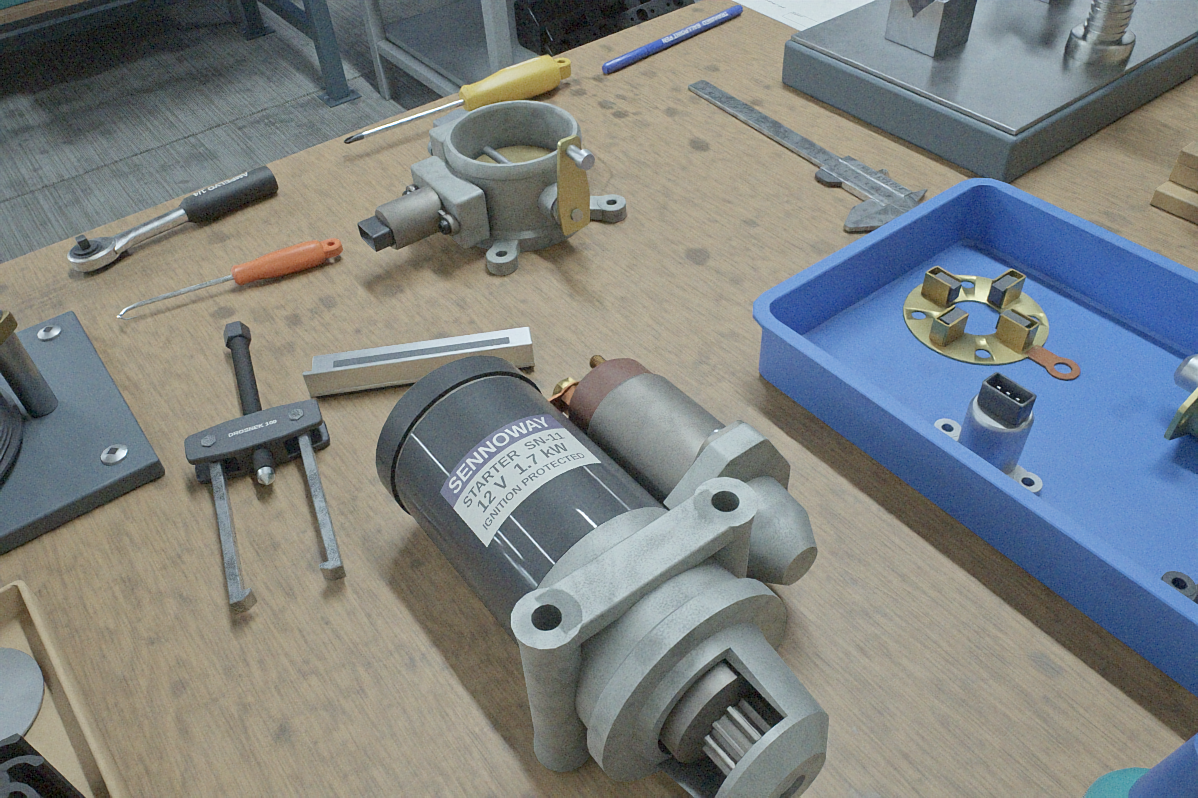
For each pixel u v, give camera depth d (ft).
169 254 2.065
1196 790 0.820
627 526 1.139
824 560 1.407
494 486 1.204
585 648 1.069
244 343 1.767
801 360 1.566
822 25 2.423
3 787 1.070
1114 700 1.228
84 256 1.997
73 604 1.418
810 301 1.693
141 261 2.052
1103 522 1.415
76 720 1.272
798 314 1.692
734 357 1.736
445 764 1.212
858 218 2.003
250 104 9.008
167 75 9.556
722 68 2.567
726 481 1.155
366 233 1.931
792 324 1.698
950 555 1.402
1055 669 1.264
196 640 1.363
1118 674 1.254
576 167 1.850
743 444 1.217
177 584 1.435
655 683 1.026
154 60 9.829
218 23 10.437
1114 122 2.262
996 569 1.380
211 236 2.108
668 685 1.029
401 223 1.884
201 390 1.745
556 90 2.524
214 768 1.224
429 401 1.312
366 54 9.673
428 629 1.356
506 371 1.372
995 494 1.342
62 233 7.568
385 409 1.684
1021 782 1.159
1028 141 2.038
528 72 2.429
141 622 1.389
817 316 1.737
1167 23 2.331
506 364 1.401
